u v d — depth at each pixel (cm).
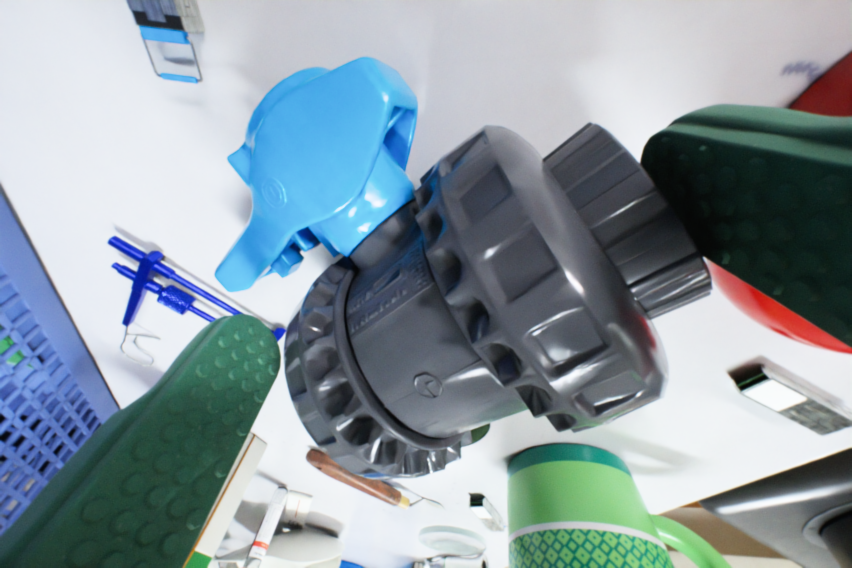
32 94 10.4
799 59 7.6
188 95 9.8
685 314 12.5
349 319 7.8
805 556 33.7
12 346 14.8
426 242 6.3
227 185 11.5
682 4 7.3
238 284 10.3
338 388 7.7
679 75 8.0
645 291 5.4
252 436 23.9
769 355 13.2
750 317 10.8
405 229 7.7
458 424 7.5
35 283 15.0
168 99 10.0
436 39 8.2
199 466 5.8
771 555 130.1
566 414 5.9
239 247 9.6
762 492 28.3
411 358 6.7
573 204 5.6
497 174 5.1
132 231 13.4
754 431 16.4
